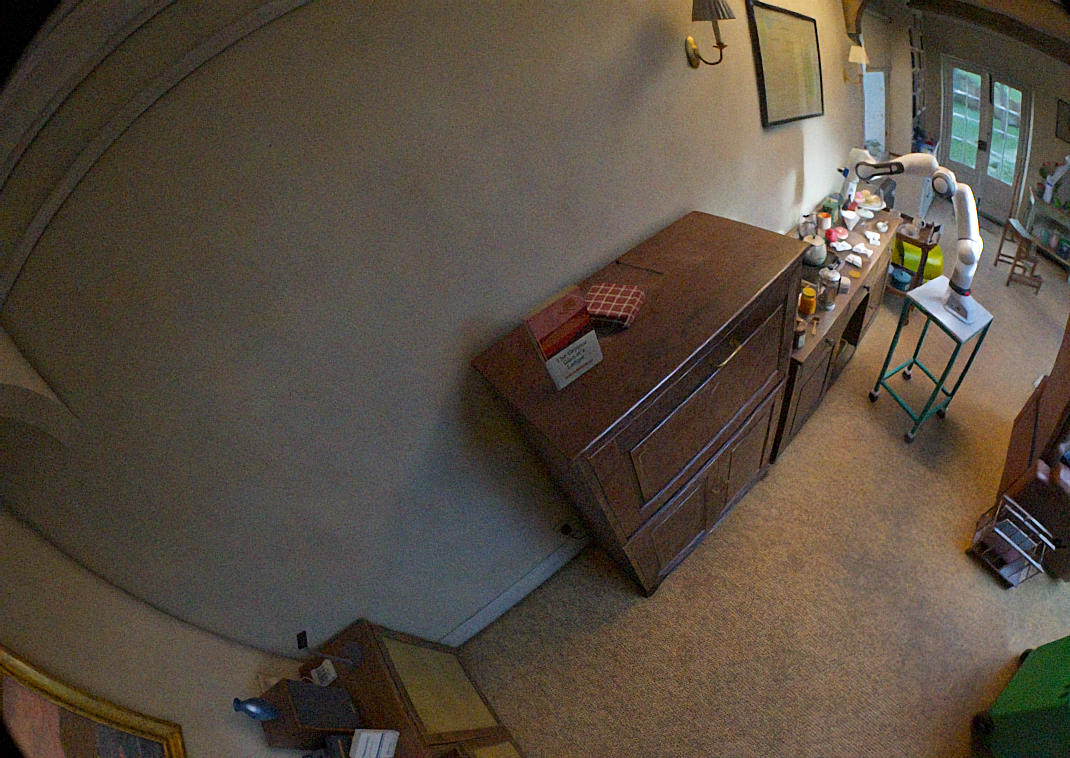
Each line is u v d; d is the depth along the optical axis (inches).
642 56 32.07
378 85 21.74
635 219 44.60
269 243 23.52
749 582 63.50
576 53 28.58
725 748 44.71
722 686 52.69
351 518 41.48
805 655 50.53
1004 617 32.55
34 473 11.84
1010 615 31.78
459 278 35.82
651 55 32.47
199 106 13.78
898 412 71.55
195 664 26.88
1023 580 31.00
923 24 56.04
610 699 57.27
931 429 65.07
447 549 54.72
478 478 51.17
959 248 38.09
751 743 43.67
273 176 20.99
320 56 17.53
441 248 33.14
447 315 37.09
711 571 67.60
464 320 38.52
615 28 28.48
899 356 80.21
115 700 11.55
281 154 20.44
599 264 45.09
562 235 40.02
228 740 22.25
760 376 46.21
